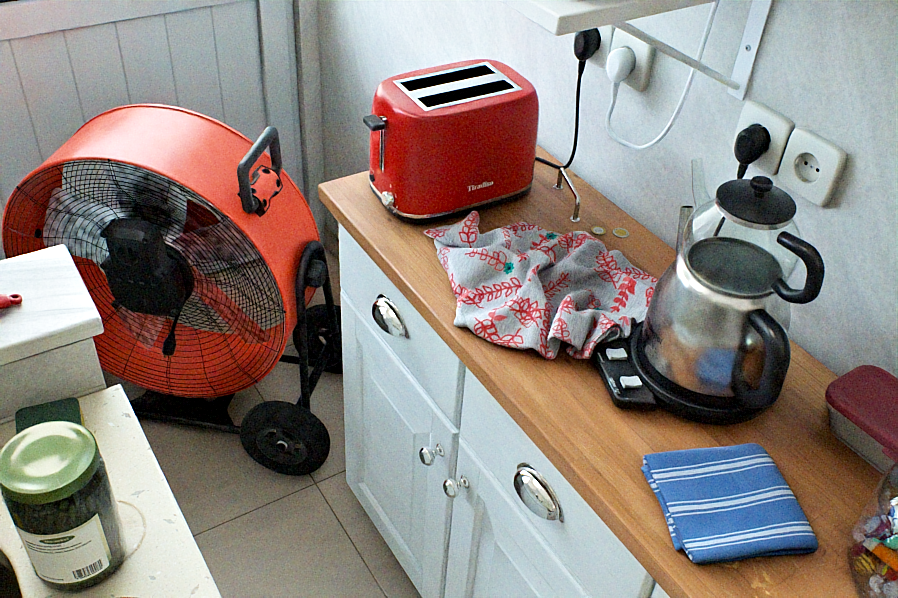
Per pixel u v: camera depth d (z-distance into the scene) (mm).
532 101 1366
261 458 2050
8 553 869
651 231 1444
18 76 2031
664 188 1386
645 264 1355
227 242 1935
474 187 1391
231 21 2231
